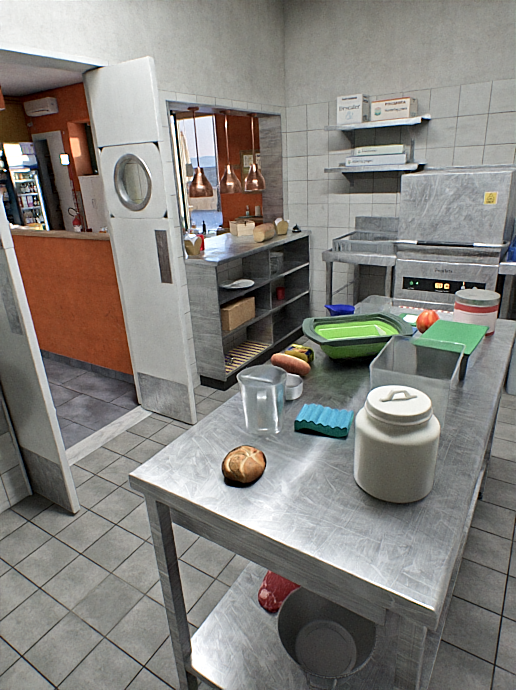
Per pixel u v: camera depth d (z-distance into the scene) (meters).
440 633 1.326
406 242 2.924
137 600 1.745
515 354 2.943
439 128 3.270
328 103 3.632
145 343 2.869
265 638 1.340
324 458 1.063
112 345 3.513
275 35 3.536
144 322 2.803
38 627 1.661
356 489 0.957
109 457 2.633
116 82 2.274
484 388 1.335
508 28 2.868
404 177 2.859
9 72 6.828
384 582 0.744
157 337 2.785
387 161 3.387
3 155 8.343
